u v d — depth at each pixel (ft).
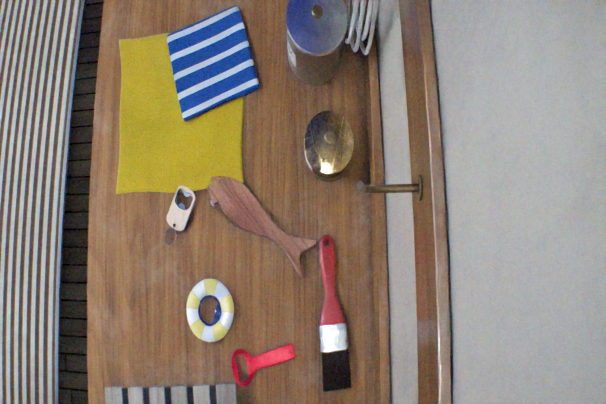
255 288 3.226
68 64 3.830
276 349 3.157
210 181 3.319
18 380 3.468
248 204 3.251
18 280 3.581
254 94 3.407
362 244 3.262
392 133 2.868
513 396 1.206
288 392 3.132
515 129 1.208
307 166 3.336
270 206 3.299
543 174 1.057
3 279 3.581
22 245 3.620
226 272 3.240
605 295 0.793
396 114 2.739
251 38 3.466
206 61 3.413
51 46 3.857
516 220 1.216
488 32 1.357
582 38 0.849
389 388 2.942
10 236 3.631
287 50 3.451
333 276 3.190
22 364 3.487
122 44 3.466
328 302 3.165
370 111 3.194
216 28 3.444
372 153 3.157
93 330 3.185
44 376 3.476
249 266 3.245
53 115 3.769
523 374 1.151
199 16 3.494
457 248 1.719
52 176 3.698
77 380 5.864
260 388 3.136
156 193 3.315
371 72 3.219
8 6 3.926
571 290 0.925
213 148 3.353
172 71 3.433
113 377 3.142
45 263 3.601
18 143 3.740
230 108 3.390
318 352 3.167
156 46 3.459
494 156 1.360
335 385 3.093
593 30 0.805
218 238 3.271
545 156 1.044
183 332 3.186
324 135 3.175
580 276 0.889
